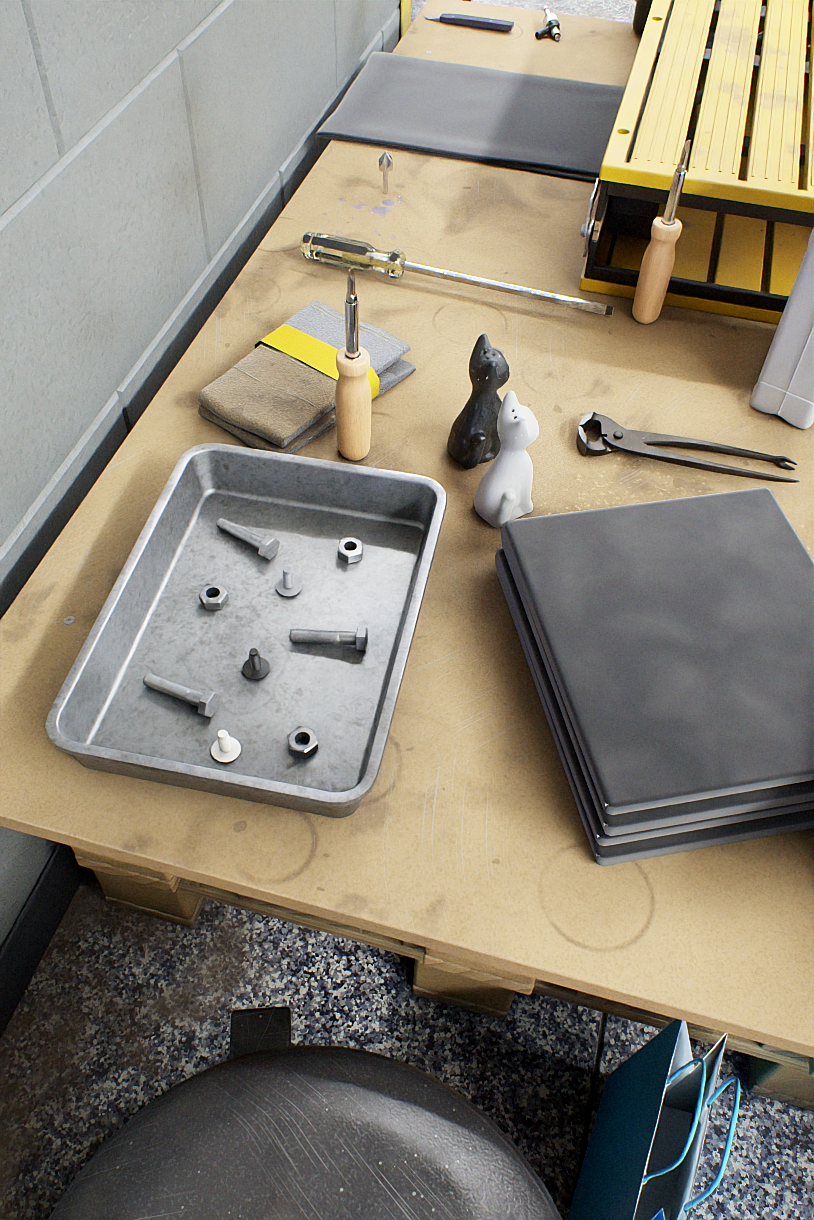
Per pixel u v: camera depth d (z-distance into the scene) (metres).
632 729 0.633
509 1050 0.994
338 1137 0.591
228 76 1.013
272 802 0.650
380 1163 0.583
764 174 0.937
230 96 1.028
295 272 1.053
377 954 1.052
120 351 0.925
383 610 0.761
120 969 1.037
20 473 0.809
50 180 0.759
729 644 0.678
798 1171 0.932
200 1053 0.986
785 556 0.730
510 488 0.799
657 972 0.595
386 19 1.483
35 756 0.679
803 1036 0.574
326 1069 0.626
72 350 0.844
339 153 1.218
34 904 0.995
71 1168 0.921
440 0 1.526
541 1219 0.579
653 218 1.022
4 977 0.968
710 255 1.065
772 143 0.976
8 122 0.695
